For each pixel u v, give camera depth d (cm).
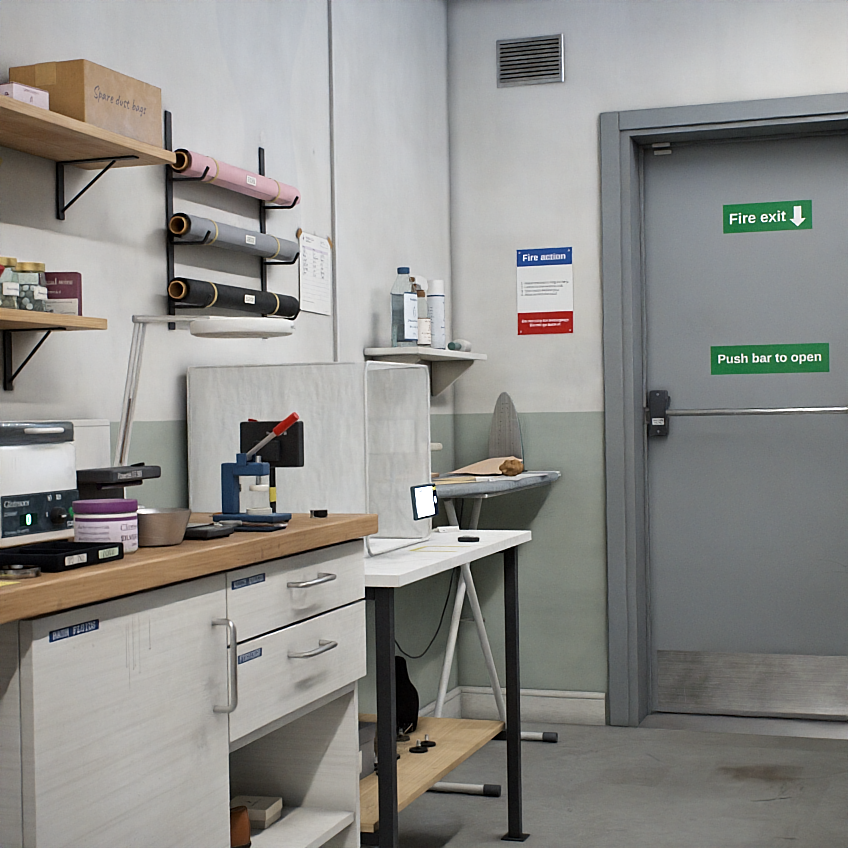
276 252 353.0
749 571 500.4
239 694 218.3
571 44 497.2
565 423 499.7
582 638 498.7
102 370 291.2
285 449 293.5
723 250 501.8
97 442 281.1
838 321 489.8
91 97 255.1
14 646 168.1
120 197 298.8
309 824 260.1
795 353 494.4
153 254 311.4
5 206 260.8
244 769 275.3
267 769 273.8
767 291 497.2
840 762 438.5
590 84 495.3
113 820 183.8
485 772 433.8
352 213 422.5
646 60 489.0
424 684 478.2
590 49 495.1
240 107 352.8
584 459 497.7
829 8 469.8
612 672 493.6
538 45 500.1
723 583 503.3
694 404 505.7
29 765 167.9
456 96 510.7
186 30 327.0
